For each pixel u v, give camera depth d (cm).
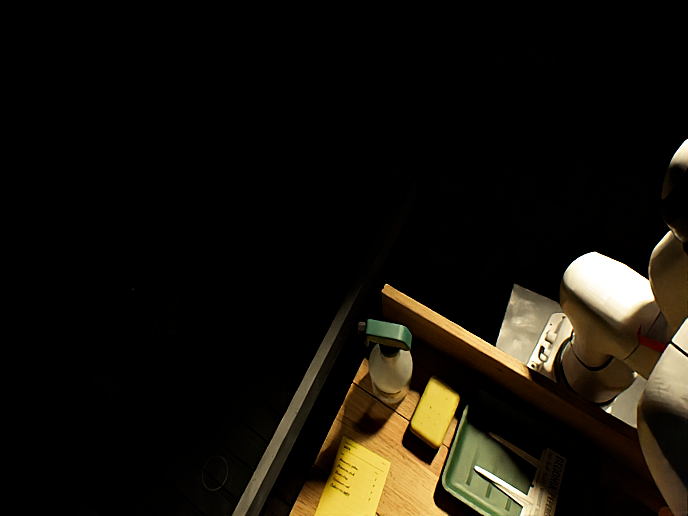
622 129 217.4
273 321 112.9
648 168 206.5
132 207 132.7
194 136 125.1
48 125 145.0
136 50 151.6
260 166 115.6
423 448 82.3
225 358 109.9
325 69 254.9
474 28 257.7
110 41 159.8
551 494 76.3
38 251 129.1
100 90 133.3
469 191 210.5
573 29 249.6
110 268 107.2
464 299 188.2
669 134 213.4
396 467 81.4
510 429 82.0
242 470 98.8
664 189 39.5
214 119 145.0
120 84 125.5
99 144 145.0
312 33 269.1
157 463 100.8
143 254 125.7
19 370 113.7
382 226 112.8
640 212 197.4
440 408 81.2
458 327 79.0
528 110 228.2
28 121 144.7
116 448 103.1
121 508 97.8
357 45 260.8
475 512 77.1
